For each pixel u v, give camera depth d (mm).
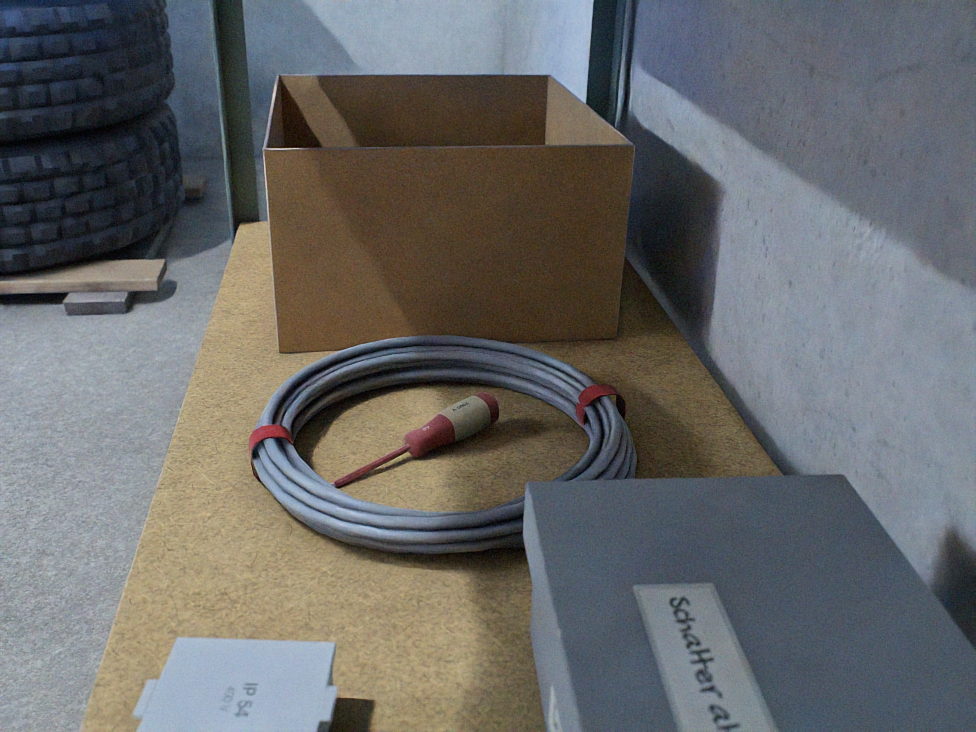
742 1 877
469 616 610
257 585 631
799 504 540
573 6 1555
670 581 477
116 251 1668
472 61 2310
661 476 761
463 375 879
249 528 686
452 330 954
